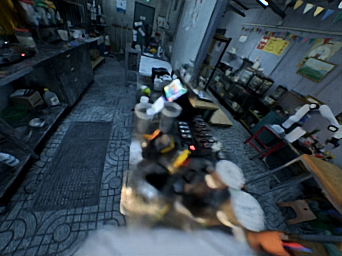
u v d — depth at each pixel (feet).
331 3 4.913
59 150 3.688
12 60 2.452
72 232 2.340
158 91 3.136
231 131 8.129
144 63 5.445
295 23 6.506
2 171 2.293
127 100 7.254
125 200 3.294
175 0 7.136
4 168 2.350
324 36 5.225
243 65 10.841
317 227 3.886
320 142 5.462
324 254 2.180
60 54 3.862
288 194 5.160
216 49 14.982
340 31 4.672
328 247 2.871
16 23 3.497
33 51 3.051
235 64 11.829
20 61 2.668
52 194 2.732
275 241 0.922
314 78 5.751
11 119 3.232
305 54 6.143
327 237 1.651
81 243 2.251
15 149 2.759
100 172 3.644
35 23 3.583
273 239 0.949
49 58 3.335
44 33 4.688
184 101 3.135
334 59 4.917
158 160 1.552
